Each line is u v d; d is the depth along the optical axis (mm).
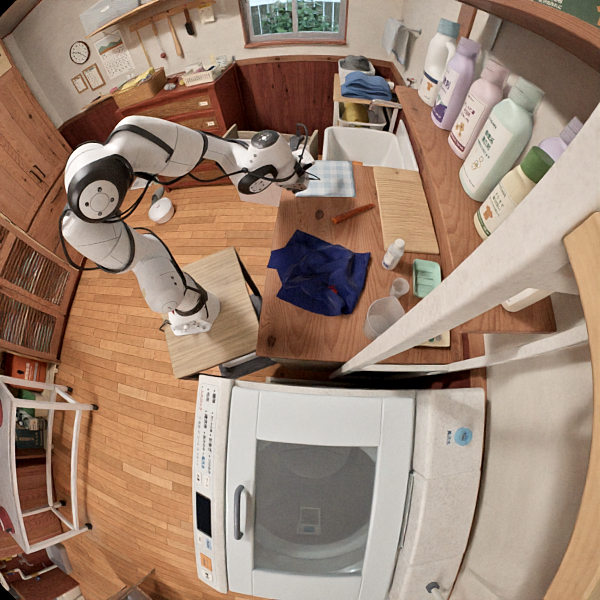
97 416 1285
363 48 1098
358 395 477
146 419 1314
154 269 529
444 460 361
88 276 1688
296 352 653
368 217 804
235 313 892
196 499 388
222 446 416
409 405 446
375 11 809
